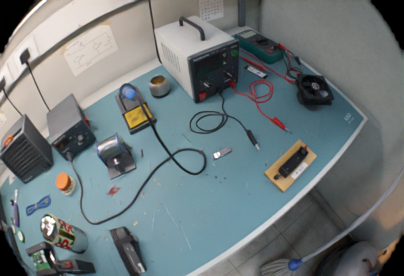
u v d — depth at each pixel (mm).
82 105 639
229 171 483
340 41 587
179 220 432
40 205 453
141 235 417
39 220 428
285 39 841
